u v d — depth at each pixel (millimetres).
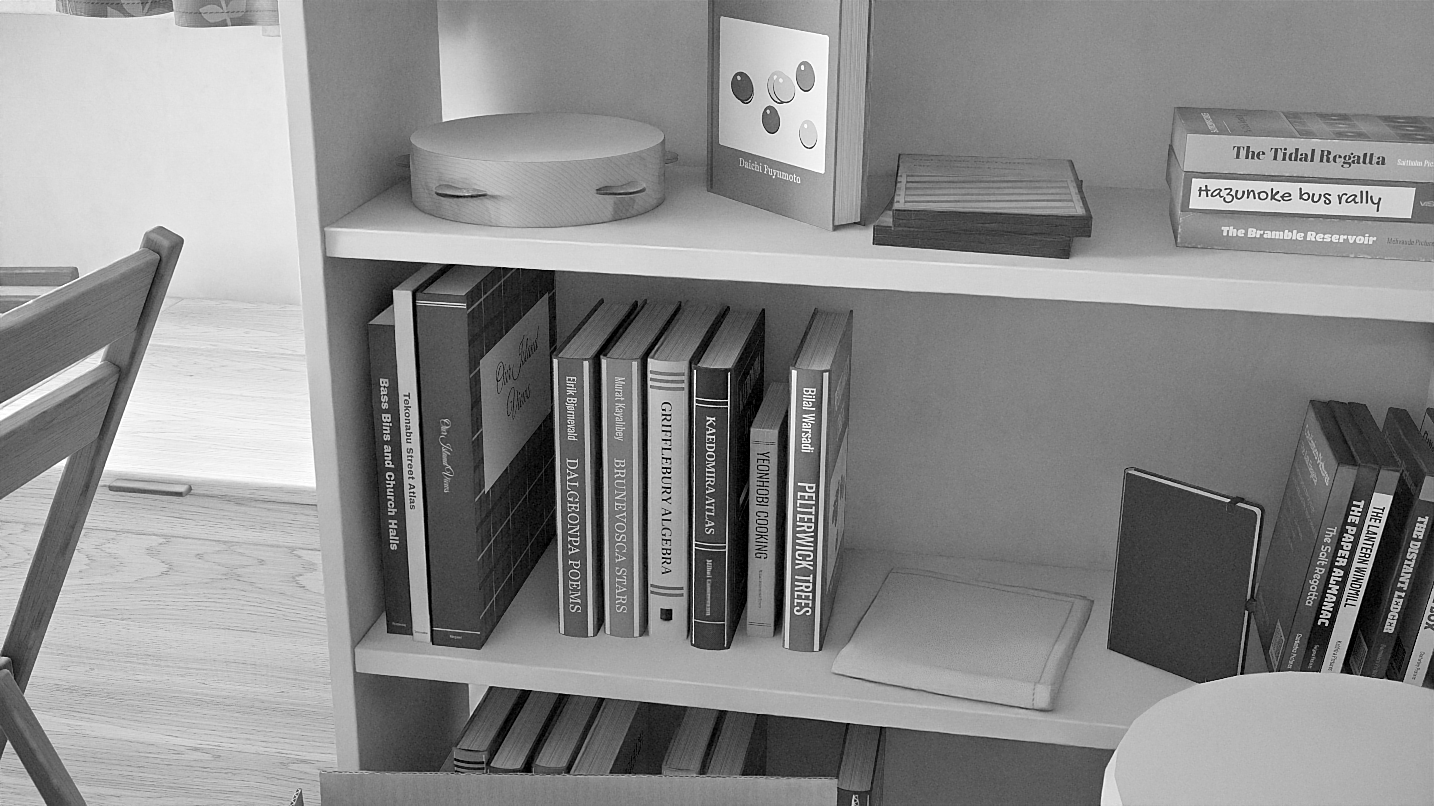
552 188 1185
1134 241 1174
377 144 1281
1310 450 1275
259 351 1965
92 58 2083
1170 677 1274
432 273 1261
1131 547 1273
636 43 1395
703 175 1363
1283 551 1302
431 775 1188
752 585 1314
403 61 1323
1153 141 1345
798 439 1247
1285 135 1125
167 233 1091
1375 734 993
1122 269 1104
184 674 1688
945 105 1366
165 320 2071
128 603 1671
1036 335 1417
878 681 1258
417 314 1217
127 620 1678
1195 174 1134
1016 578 1433
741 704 1258
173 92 2078
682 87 1400
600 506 1307
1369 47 1292
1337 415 1276
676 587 1305
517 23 1408
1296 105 1316
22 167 2151
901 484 1485
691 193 1302
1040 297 1112
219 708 1694
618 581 1309
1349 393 1385
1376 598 1234
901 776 1586
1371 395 1382
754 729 1433
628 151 1215
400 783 1190
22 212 2173
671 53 1392
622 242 1158
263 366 1909
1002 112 1359
